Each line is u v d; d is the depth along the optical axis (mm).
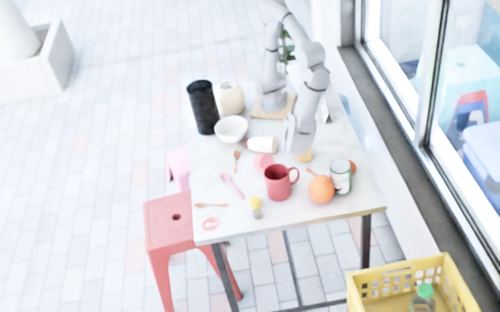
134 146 3084
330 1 2740
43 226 2694
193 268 2348
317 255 2300
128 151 3056
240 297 2177
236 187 1648
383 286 1616
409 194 1988
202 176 1727
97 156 3065
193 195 1667
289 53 2898
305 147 1541
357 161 1671
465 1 2913
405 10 2908
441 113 2261
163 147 3035
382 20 2716
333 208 1537
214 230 1542
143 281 2336
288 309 1957
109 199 2772
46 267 2483
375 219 2402
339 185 1530
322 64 1475
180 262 2385
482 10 2967
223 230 1537
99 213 2704
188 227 1950
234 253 2377
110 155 3054
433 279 1635
